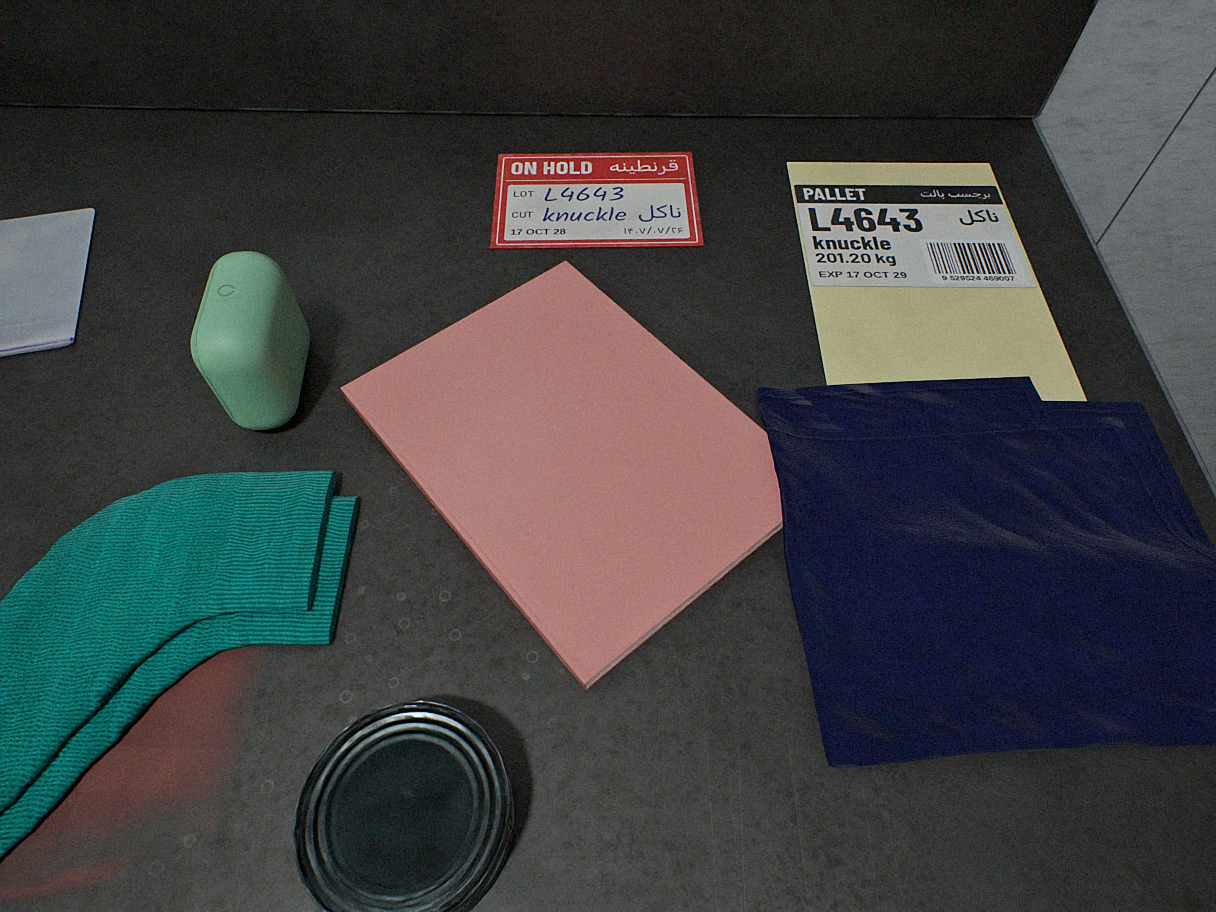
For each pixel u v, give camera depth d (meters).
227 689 0.375
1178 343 0.882
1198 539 0.419
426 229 0.559
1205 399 0.963
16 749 0.347
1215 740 0.361
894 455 0.446
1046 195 0.580
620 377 0.470
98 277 0.531
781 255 0.545
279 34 0.584
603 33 0.579
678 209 0.570
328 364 0.489
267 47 0.593
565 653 0.375
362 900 0.301
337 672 0.380
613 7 0.564
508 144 0.615
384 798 0.322
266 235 0.555
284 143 0.614
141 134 0.620
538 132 0.623
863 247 0.547
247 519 0.411
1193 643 0.384
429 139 0.618
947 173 0.593
